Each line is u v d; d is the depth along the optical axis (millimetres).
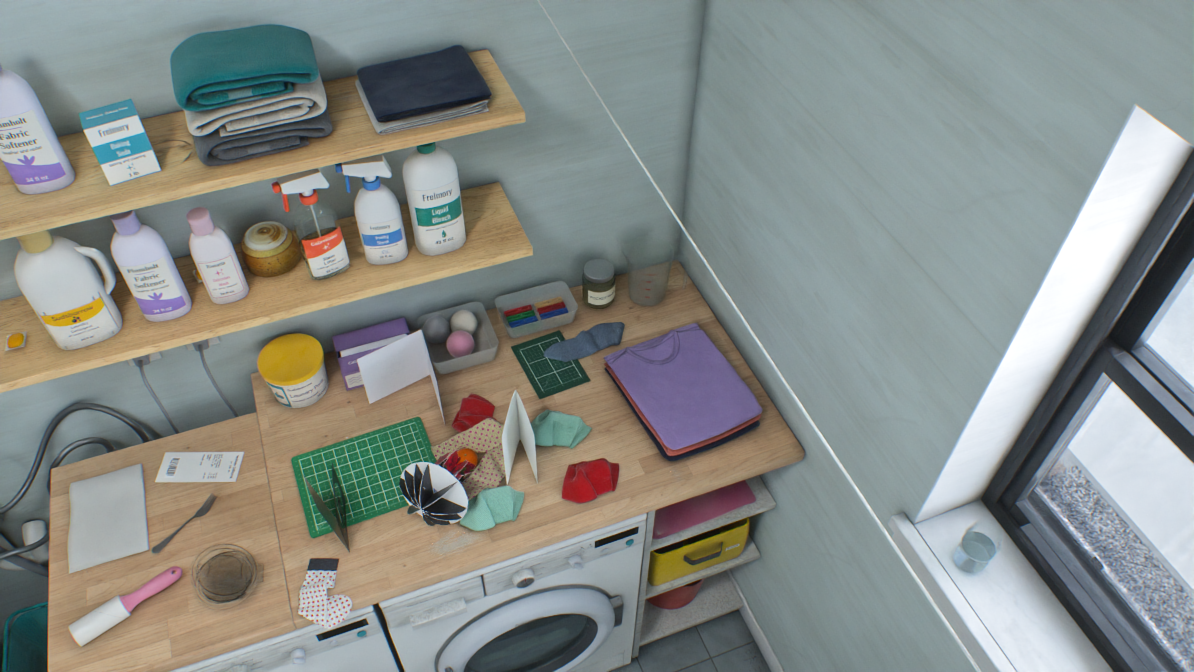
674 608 2621
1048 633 1496
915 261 1427
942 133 1285
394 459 1973
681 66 1963
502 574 1896
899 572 1737
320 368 2038
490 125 1605
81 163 1518
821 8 1482
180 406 2142
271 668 1830
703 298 2311
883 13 1335
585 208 2162
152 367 2026
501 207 1944
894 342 1545
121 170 1466
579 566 1942
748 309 2076
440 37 1709
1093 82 1015
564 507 1894
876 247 1520
